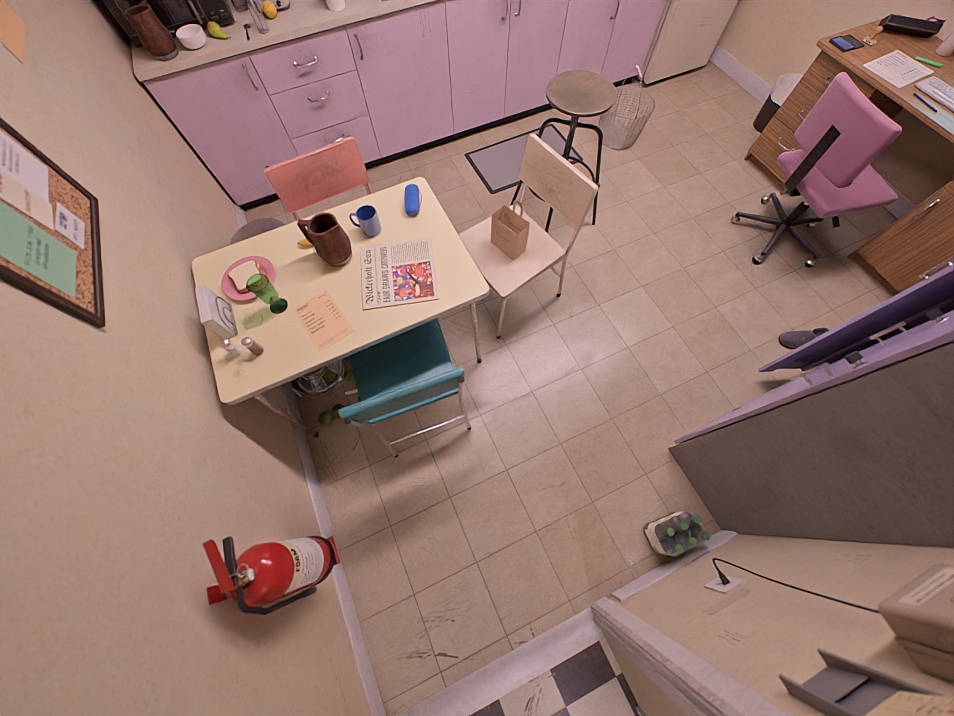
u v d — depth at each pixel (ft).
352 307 4.471
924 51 6.288
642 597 4.812
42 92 3.430
